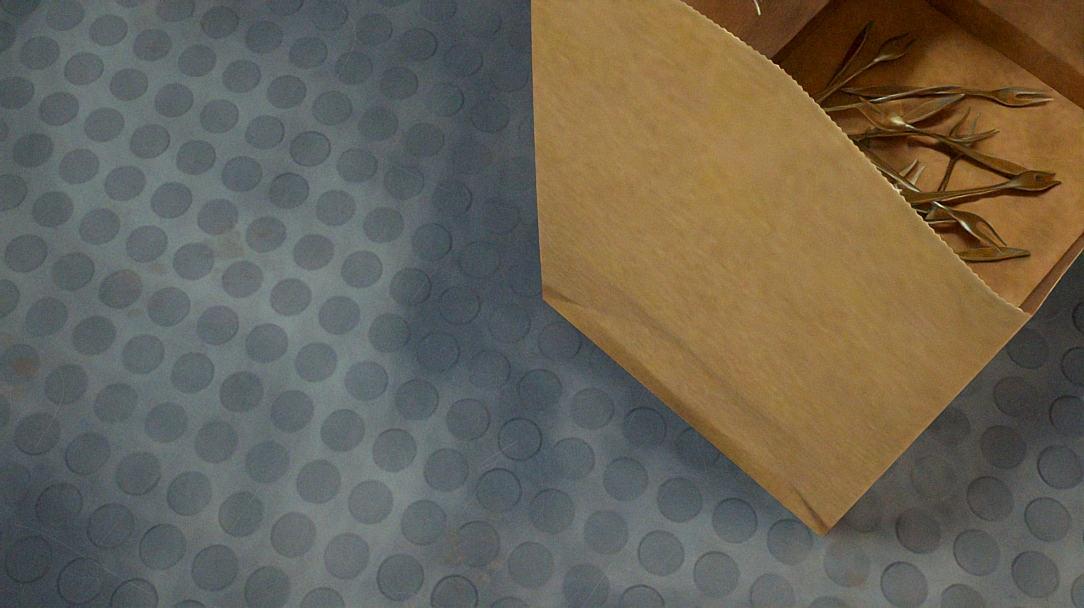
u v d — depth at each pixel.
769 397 0.582
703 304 0.564
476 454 0.716
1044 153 0.793
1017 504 0.706
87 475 0.711
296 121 0.801
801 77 0.815
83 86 0.811
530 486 0.709
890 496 0.707
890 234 0.396
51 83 0.812
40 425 0.722
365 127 0.800
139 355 0.739
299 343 0.742
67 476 0.711
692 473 0.712
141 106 0.805
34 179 0.784
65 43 0.824
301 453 0.716
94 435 0.720
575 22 0.454
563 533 0.699
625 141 0.499
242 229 0.771
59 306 0.751
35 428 0.722
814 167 0.411
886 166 0.770
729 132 0.440
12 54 0.820
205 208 0.777
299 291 0.755
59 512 0.703
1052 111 0.805
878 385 0.477
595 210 0.575
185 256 0.764
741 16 0.646
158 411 0.726
